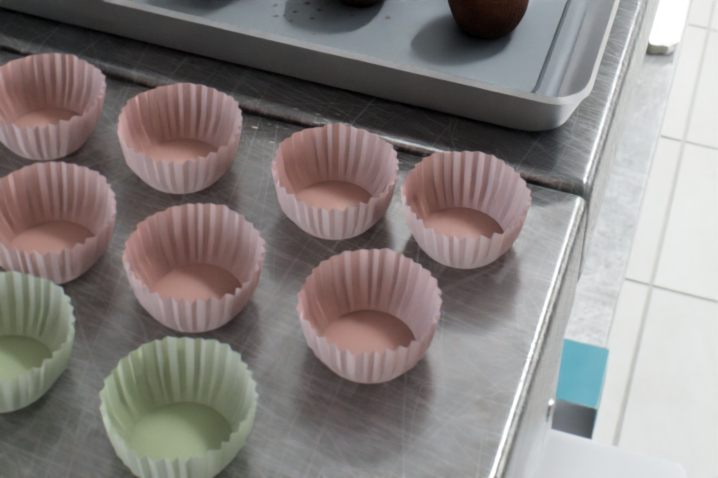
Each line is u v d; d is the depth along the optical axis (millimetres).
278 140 422
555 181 419
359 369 337
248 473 319
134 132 409
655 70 1679
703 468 1492
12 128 394
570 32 477
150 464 304
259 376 344
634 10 500
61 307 342
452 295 373
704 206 1861
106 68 447
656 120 1595
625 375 1597
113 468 316
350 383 344
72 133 401
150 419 329
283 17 470
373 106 440
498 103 425
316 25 468
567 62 463
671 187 1892
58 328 343
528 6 488
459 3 458
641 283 1731
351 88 441
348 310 364
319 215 377
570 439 421
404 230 393
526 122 428
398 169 392
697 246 1793
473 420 338
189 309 343
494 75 452
